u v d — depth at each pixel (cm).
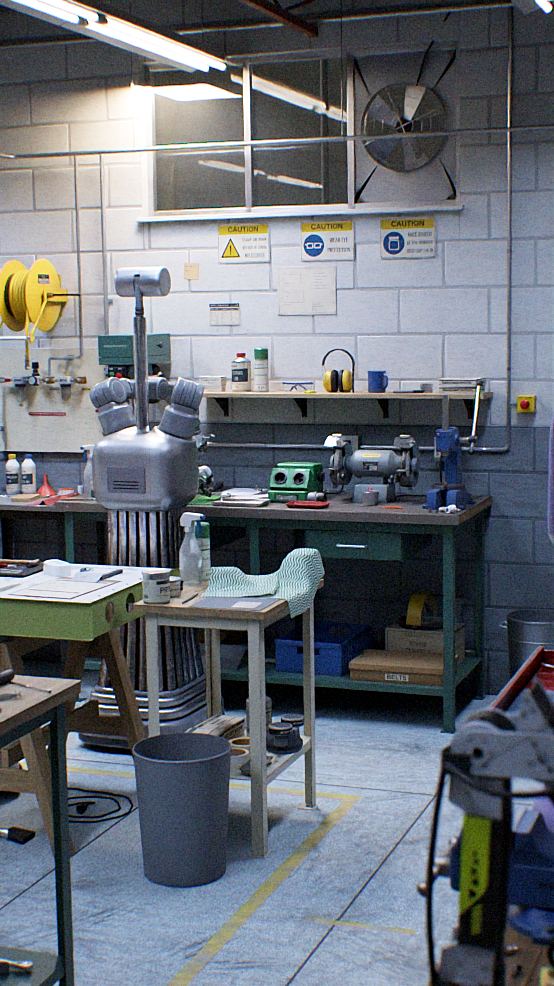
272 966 391.7
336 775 550.4
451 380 629.3
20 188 708.8
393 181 654.3
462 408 648.4
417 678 609.0
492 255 635.8
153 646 473.1
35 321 682.6
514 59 622.4
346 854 470.9
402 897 436.0
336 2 645.4
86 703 531.2
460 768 143.6
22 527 731.3
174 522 585.3
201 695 596.6
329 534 610.9
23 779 473.3
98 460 578.8
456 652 639.8
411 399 655.8
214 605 465.4
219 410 687.9
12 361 718.4
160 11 673.6
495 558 651.7
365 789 533.9
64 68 693.4
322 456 673.4
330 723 619.2
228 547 694.8
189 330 688.0
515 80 623.3
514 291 634.4
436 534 659.6
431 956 146.3
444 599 596.3
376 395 640.0
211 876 448.7
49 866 464.7
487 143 630.8
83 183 697.2
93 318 704.1
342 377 651.7
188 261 684.1
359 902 432.8
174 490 575.0
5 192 711.8
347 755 574.7
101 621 463.7
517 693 313.2
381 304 655.2
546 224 626.3
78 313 706.4
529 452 640.7
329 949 401.5
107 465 576.9
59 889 347.5
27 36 697.9
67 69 693.0
